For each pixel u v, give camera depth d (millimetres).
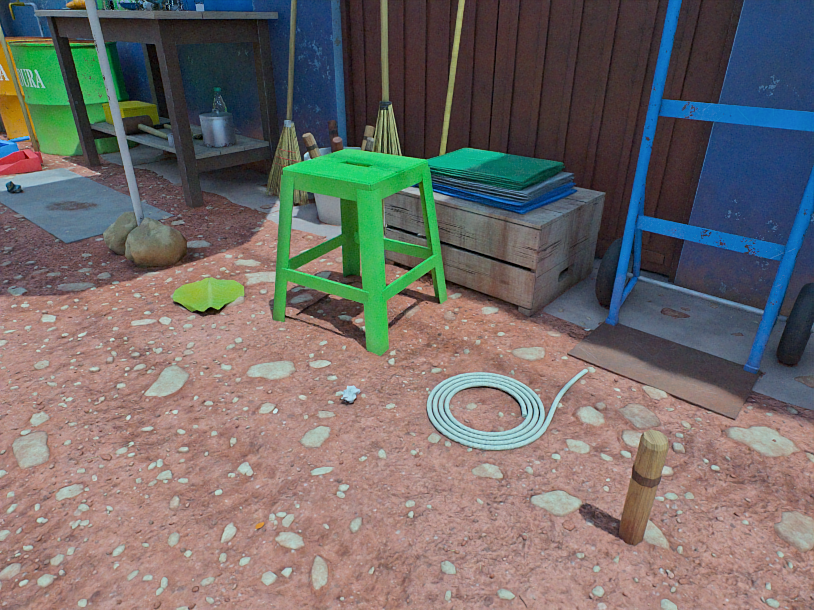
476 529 912
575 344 1428
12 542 892
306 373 1309
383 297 1344
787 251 1174
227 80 2868
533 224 1443
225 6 2268
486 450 1074
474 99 2021
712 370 1313
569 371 1316
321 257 1934
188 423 1149
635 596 809
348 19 2278
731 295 1600
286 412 1176
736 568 854
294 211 2375
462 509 949
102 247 2007
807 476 1021
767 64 1364
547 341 1439
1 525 922
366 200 1255
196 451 1076
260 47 2424
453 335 1460
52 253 1949
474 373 1291
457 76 2035
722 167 1503
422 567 847
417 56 2122
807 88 1330
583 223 1640
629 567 851
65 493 974
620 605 797
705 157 1526
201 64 2969
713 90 1518
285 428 1129
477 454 1064
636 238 1458
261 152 2606
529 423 1147
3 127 3886
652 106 1248
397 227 1784
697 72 1529
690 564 859
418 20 2064
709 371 1309
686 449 1088
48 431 1119
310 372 1309
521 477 1012
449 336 1455
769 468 1040
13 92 3481
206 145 2497
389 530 907
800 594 814
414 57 2133
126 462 1046
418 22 2067
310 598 808
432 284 1740
